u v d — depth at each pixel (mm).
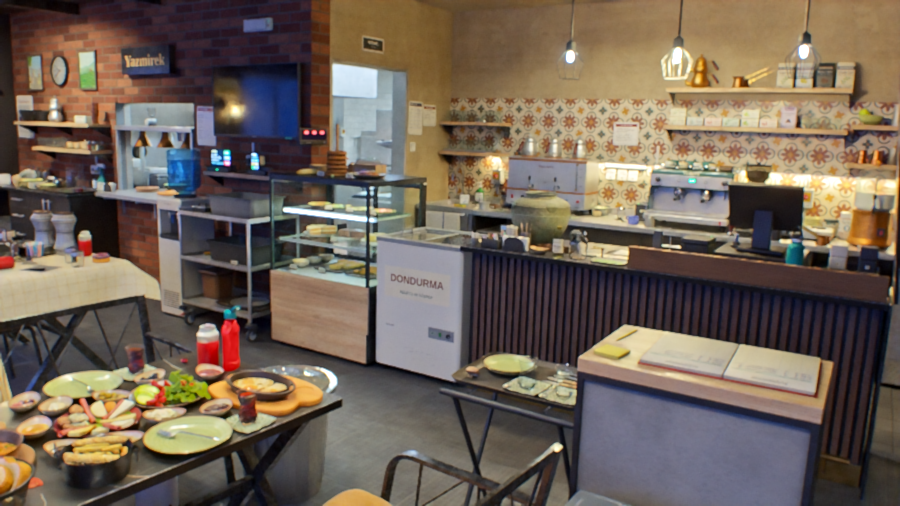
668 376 1748
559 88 6124
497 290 4091
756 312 3323
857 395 3144
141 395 2080
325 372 3098
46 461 1730
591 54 5927
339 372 4514
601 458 1888
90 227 6446
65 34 6780
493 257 4079
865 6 4804
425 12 6215
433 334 4304
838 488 3177
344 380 4376
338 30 5286
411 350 4419
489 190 6636
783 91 4965
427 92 6390
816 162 5101
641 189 5842
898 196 2851
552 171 5887
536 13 6148
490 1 5965
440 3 6137
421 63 6256
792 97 5134
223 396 2138
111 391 2124
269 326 5479
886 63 4782
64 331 3944
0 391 2520
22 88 7354
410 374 4519
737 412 1664
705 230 5179
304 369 3041
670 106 5623
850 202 5013
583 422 1904
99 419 1965
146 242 6475
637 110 5774
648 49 5662
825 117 5030
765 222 3424
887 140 4837
